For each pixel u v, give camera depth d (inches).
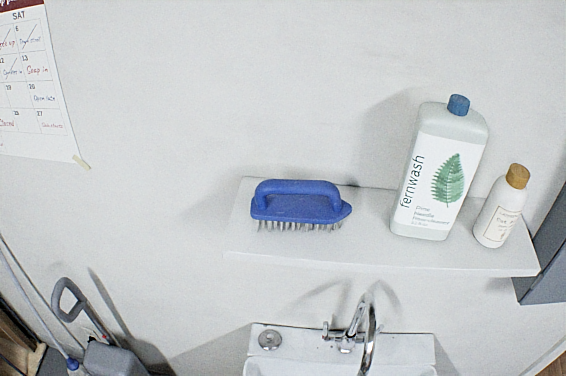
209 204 31.42
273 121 25.65
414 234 24.23
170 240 35.25
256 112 25.34
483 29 19.48
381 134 25.29
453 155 19.86
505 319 39.62
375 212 26.21
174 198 31.48
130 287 42.56
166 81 24.46
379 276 35.24
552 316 39.23
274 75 23.47
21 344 63.10
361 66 22.37
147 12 21.33
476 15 19.02
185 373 60.95
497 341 43.65
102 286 43.81
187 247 35.59
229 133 26.66
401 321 40.59
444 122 18.89
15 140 29.39
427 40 20.64
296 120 25.40
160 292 42.08
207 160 28.44
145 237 35.54
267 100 24.67
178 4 20.91
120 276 41.26
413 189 21.98
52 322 57.95
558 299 29.28
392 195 27.54
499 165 25.54
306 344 41.19
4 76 24.91
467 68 21.31
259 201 23.67
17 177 32.81
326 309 39.98
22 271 46.58
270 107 24.98
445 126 18.93
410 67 21.94
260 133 26.38
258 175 28.81
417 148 20.34
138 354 58.51
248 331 45.52
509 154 24.80
